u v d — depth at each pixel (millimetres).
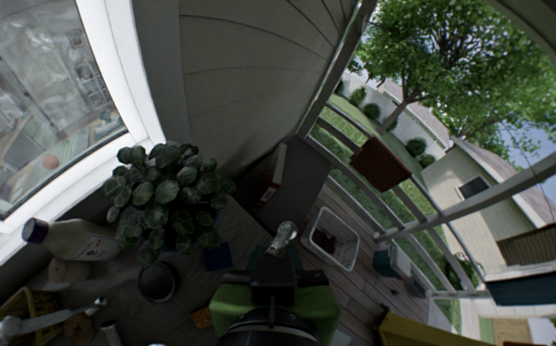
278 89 521
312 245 830
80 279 128
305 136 1318
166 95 220
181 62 192
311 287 66
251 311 54
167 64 176
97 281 156
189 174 152
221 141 498
